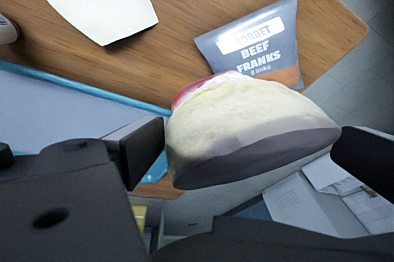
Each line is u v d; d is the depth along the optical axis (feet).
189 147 0.199
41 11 0.698
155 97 1.039
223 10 0.741
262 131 0.171
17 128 1.118
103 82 0.943
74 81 0.844
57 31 0.752
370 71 3.574
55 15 0.711
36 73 0.790
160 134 0.261
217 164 0.204
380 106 4.343
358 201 5.815
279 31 0.704
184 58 0.880
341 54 0.927
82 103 1.016
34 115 1.053
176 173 0.215
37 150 1.288
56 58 0.834
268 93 0.214
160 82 0.969
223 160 0.196
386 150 0.187
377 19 2.855
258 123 0.179
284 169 6.368
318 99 4.024
